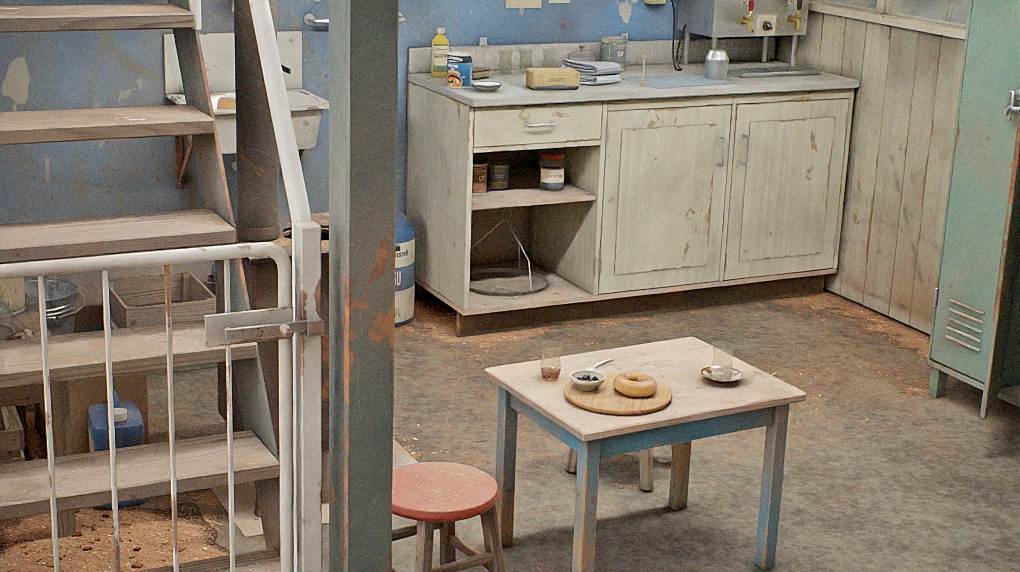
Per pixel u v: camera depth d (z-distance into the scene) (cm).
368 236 282.1
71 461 314.7
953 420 474.8
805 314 576.7
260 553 324.8
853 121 581.9
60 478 306.4
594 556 376.5
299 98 527.7
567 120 525.0
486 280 562.3
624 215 545.3
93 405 402.1
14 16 328.5
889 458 443.4
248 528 384.1
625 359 378.9
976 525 401.4
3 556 365.7
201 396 472.4
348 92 273.0
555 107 521.6
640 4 587.8
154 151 519.4
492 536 339.6
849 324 566.5
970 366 476.4
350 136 275.2
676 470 401.1
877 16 561.6
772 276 583.0
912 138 553.1
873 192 575.5
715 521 398.3
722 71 559.1
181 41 358.7
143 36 507.4
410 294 546.8
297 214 290.0
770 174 569.1
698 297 577.6
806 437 456.9
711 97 548.8
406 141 559.8
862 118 577.1
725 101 552.0
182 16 344.2
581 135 529.1
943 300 484.6
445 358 514.3
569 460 424.0
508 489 374.7
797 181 575.6
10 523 382.9
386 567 303.2
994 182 459.6
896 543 389.4
